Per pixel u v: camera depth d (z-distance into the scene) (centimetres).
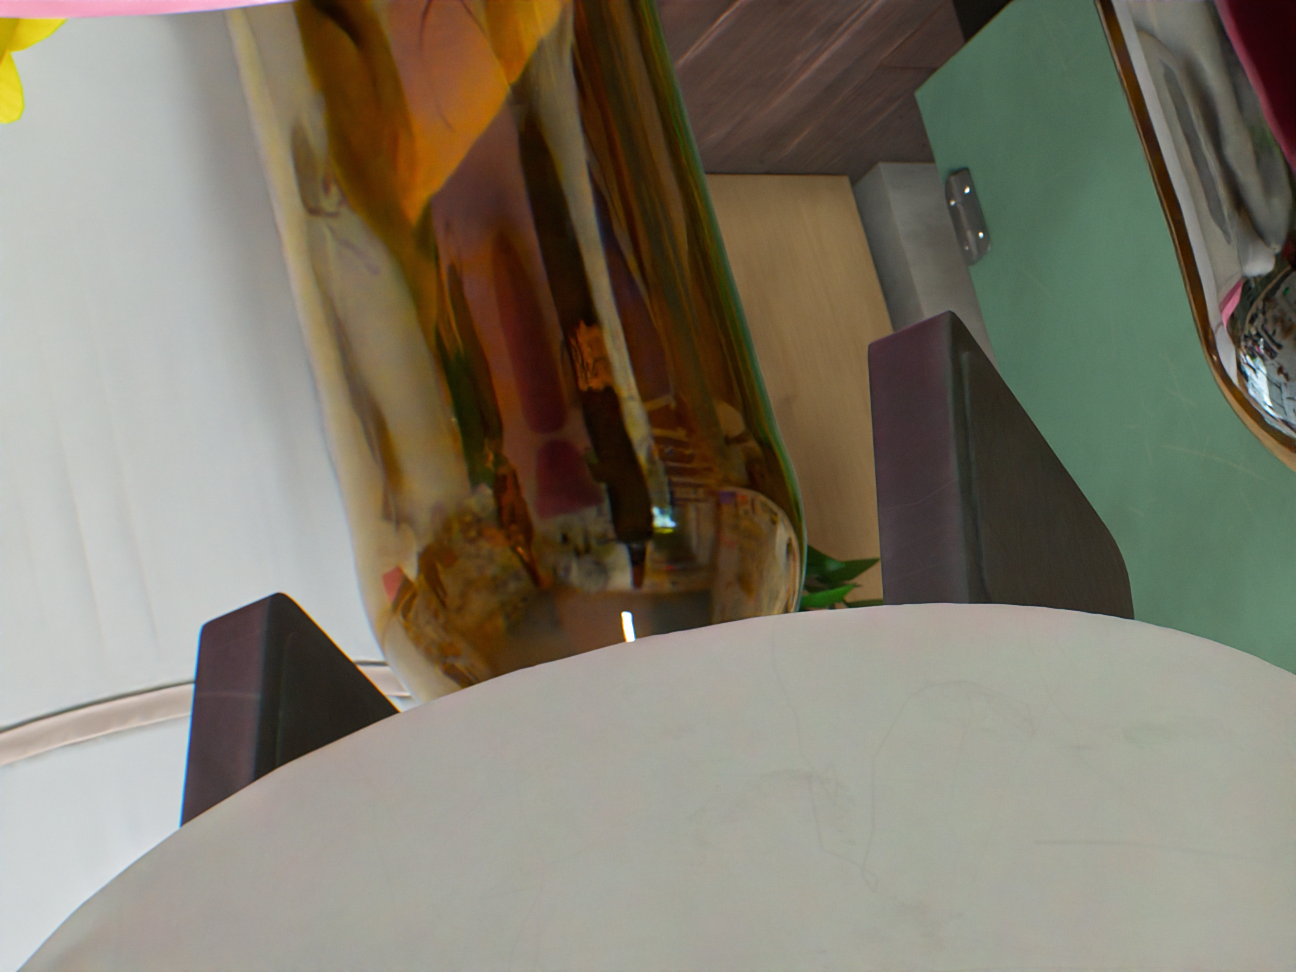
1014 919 14.0
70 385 54.6
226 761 18.1
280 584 54.6
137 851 52.7
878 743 14.6
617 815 14.5
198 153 56.8
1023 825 14.3
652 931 14.0
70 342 54.8
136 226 55.8
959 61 257.5
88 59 56.5
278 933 14.7
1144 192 243.0
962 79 257.3
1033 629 15.3
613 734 14.8
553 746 14.9
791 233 293.0
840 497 285.3
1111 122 245.3
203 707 18.4
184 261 55.9
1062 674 15.0
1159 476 243.1
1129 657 15.2
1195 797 14.6
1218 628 239.3
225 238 56.5
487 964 14.1
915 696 14.8
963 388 17.6
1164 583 243.2
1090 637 15.3
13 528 53.9
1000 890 14.1
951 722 14.7
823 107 286.0
